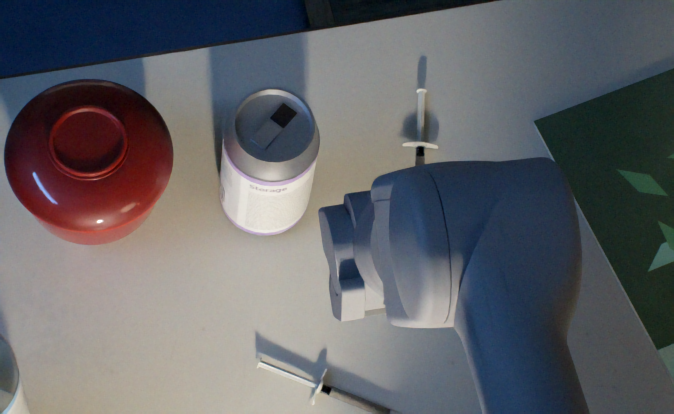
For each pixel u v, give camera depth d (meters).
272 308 1.190
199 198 1.219
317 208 1.225
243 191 1.143
